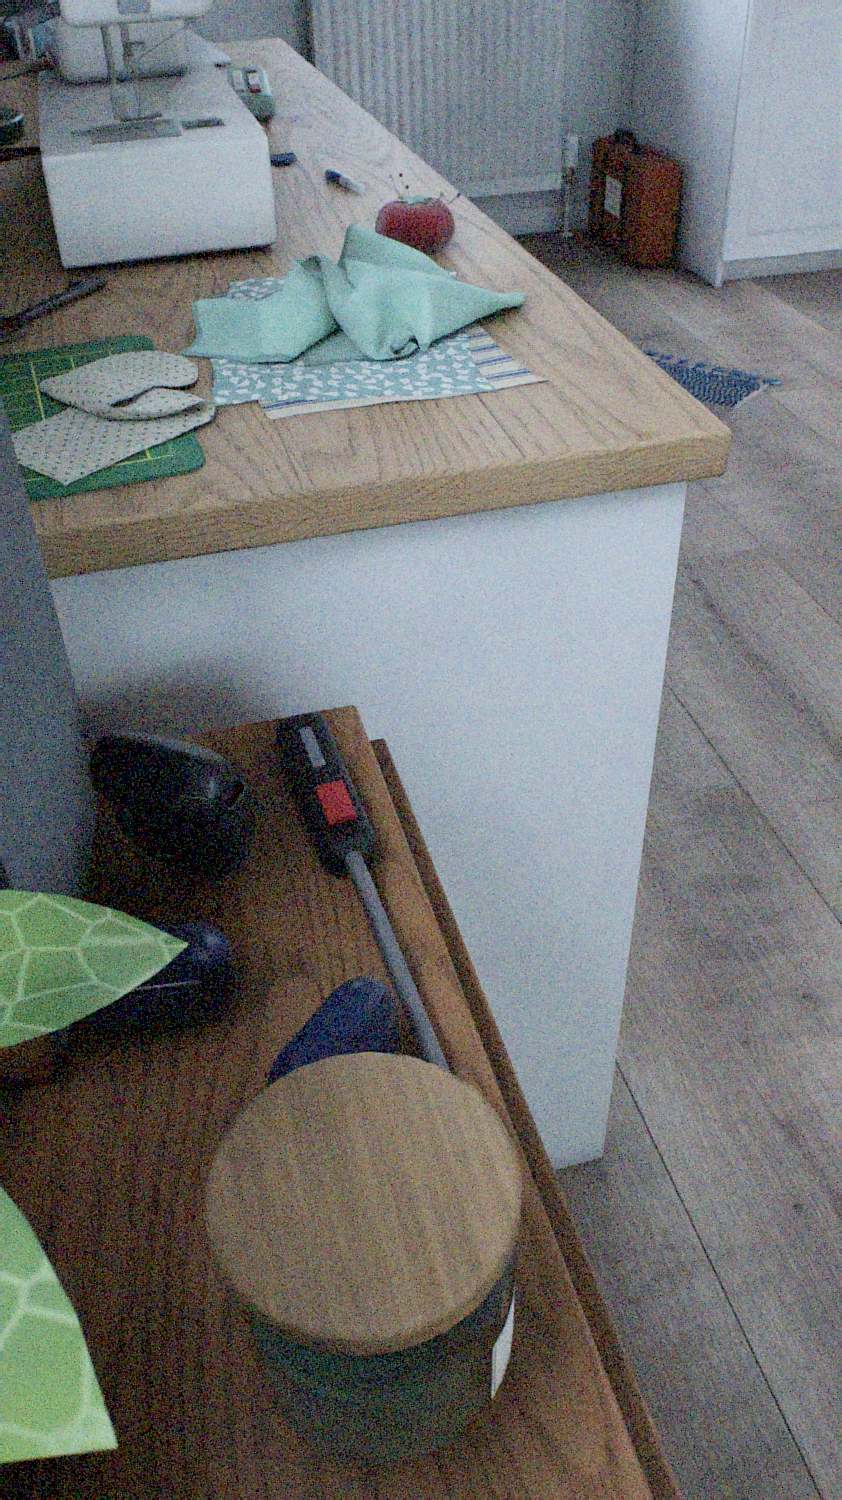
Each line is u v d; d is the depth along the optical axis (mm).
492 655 732
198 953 436
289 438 671
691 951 1341
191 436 671
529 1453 341
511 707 762
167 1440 346
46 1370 166
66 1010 251
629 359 749
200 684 689
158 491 625
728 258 3020
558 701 769
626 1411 372
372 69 3040
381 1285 281
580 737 794
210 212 912
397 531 661
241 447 664
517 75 3139
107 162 871
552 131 3249
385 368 745
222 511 615
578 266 3243
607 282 3132
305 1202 299
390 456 650
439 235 910
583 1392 354
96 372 739
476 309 783
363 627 695
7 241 999
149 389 701
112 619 648
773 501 2161
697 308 2961
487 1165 306
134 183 885
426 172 1134
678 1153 1144
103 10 818
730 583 1946
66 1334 169
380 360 755
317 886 522
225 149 887
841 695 1703
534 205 3457
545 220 3480
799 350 2729
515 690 754
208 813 478
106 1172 416
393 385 723
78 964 267
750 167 2887
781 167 2915
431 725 754
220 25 2968
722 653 1792
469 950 899
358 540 658
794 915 1378
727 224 2963
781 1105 1181
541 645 737
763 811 1518
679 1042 1245
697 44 2923
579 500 680
